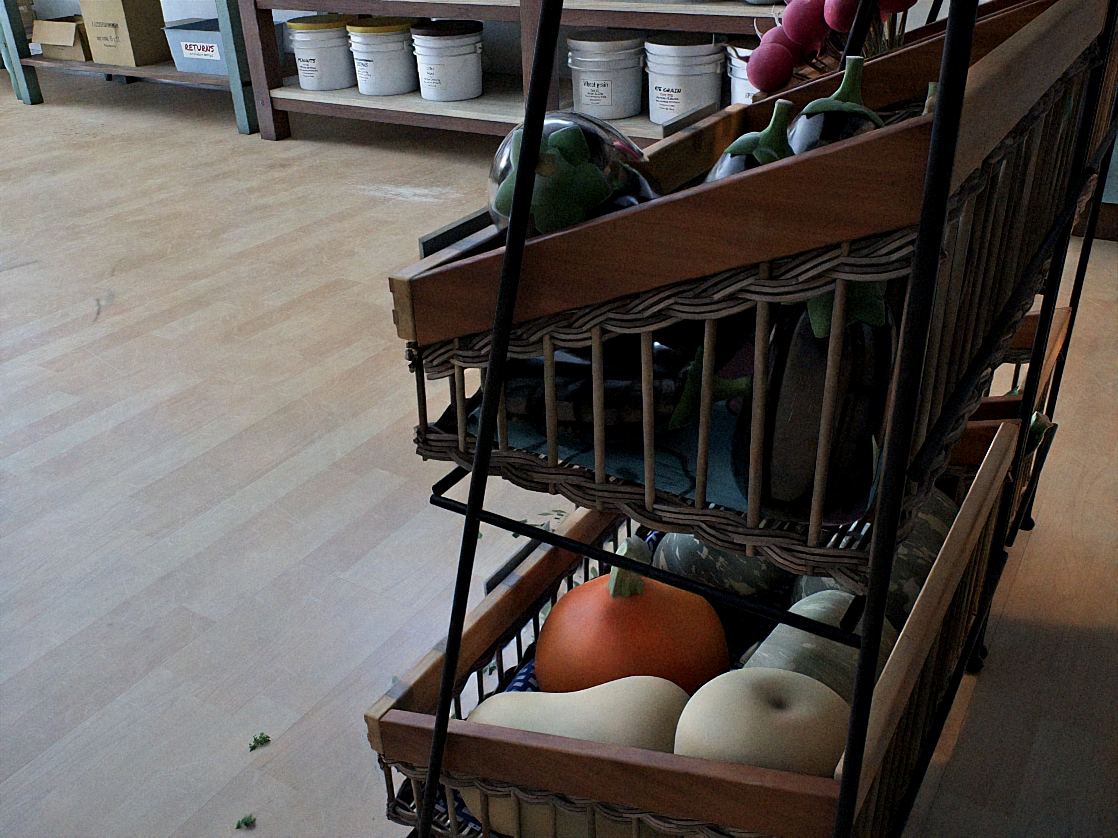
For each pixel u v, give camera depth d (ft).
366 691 3.582
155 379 5.845
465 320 1.864
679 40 8.533
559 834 2.535
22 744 3.418
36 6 14.772
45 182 9.694
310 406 5.487
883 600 1.590
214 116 12.034
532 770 2.349
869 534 1.759
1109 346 5.797
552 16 1.463
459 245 2.032
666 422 1.880
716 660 2.913
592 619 2.904
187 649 3.808
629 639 2.847
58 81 14.444
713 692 2.256
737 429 1.762
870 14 2.903
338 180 9.405
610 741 2.425
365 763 3.295
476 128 9.425
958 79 1.215
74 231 8.328
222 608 4.012
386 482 4.787
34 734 3.456
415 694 2.721
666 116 8.571
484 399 1.858
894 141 1.328
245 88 10.933
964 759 3.226
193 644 3.831
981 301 2.012
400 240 7.850
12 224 8.555
